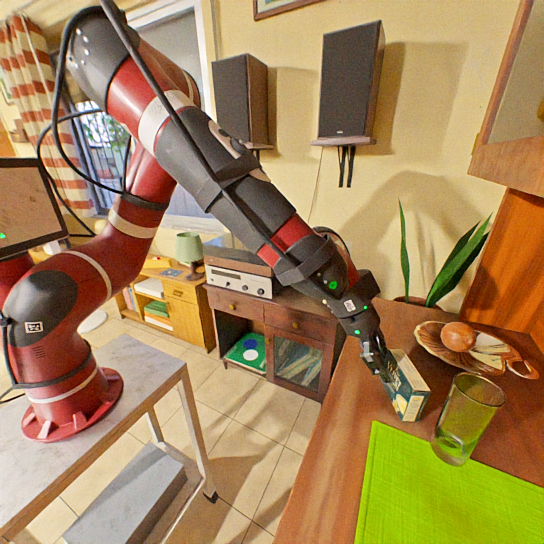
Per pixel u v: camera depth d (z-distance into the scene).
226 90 1.123
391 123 1.057
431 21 0.889
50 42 1.777
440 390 0.540
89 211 2.044
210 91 1.371
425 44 0.918
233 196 0.302
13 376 0.469
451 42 0.886
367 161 1.154
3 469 0.487
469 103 0.926
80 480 1.159
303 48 1.096
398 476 0.394
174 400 1.538
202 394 1.573
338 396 0.532
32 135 1.957
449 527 0.338
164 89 0.294
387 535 0.332
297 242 0.313
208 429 1.366
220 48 1.257
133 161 0.505
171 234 1.989
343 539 0.332
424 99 0.979
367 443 0.443
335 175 1.242
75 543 0.736
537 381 0.556
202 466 0.938
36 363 0.470
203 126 0.297
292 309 1.188
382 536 0.332
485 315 0.734
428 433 0.457
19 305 0.415
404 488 0.379
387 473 0.398
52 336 0.458
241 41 1.200
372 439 0.446
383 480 0.389
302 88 1.159
